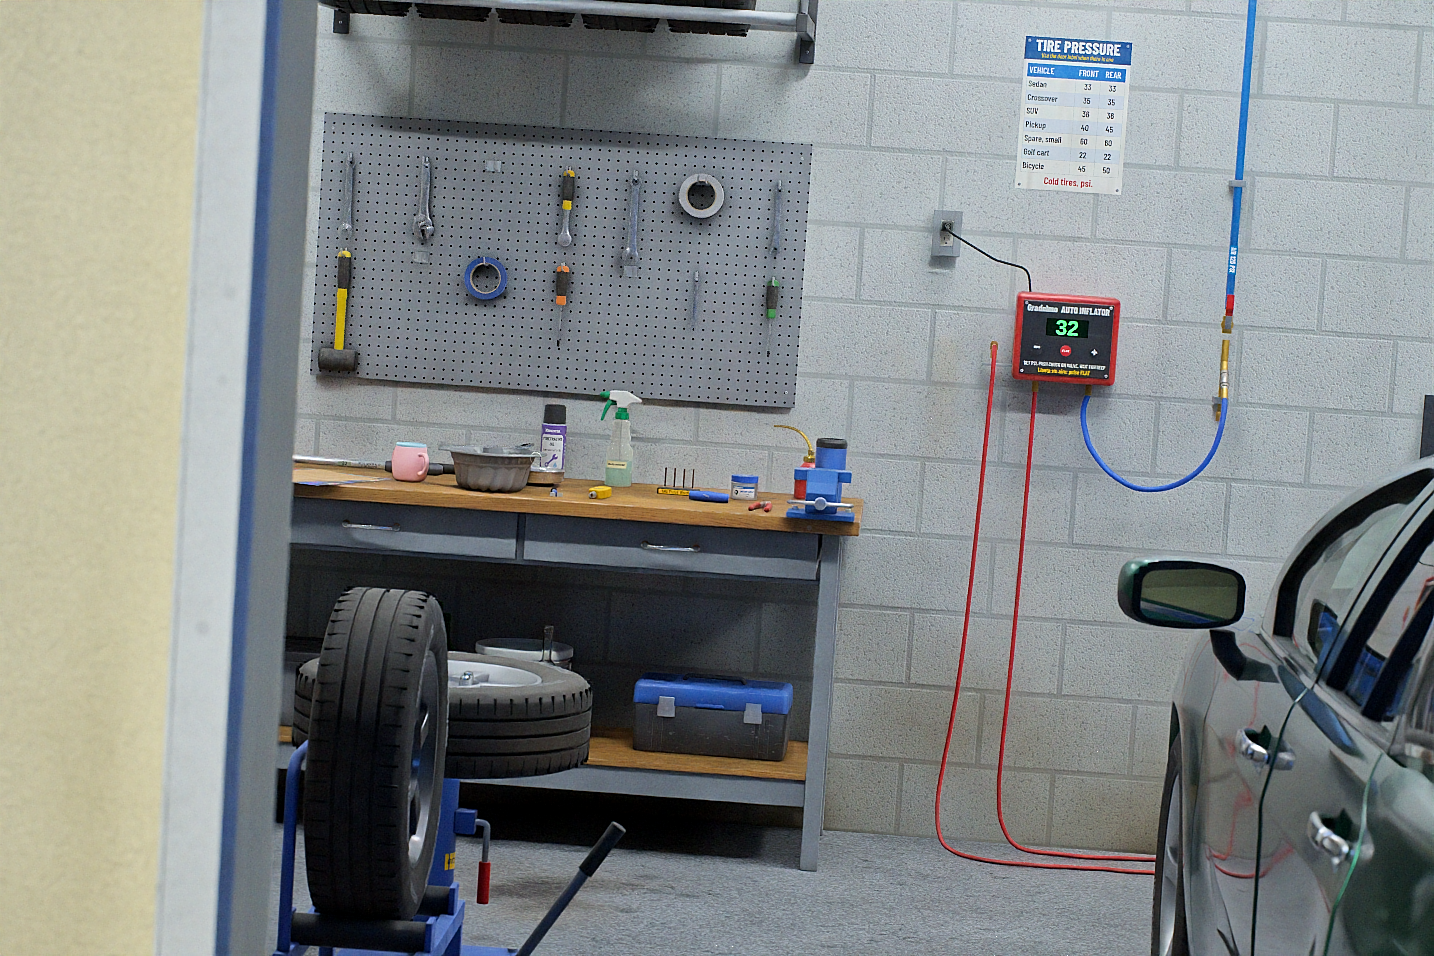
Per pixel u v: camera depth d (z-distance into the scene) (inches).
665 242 380.10
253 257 129.56
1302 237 377.32
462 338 382.13
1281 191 377.05
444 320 382.07
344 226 380.78
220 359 126.79
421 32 380.64
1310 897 203.01
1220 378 374.86
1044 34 377.06
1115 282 378.78
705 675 371.45
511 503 358.35
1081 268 378.86
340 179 381.45
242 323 126.64
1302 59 375.80
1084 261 378.78
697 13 356.68
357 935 264.42
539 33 379.96
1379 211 376.66
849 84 378.61
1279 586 257.18
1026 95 377.61
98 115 129.76
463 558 361.86
